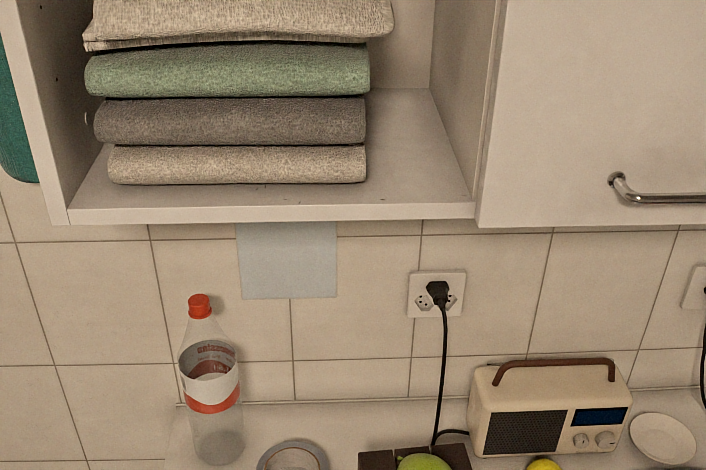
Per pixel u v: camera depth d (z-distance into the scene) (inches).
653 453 43.11
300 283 41.31
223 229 38.92
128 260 39.80
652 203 22.37
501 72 21.18
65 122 24.10
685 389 48.20
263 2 21.92
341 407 46.71
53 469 50.07
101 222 24.48
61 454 49.15
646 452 42.74
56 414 46.77
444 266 41.16
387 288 41.89
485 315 43.51
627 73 21.38
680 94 21.86
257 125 23.46
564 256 41.19
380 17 22.35
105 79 22.70
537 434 41.56
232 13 21.63
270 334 43.52
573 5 20.10
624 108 22.06
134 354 43.94
